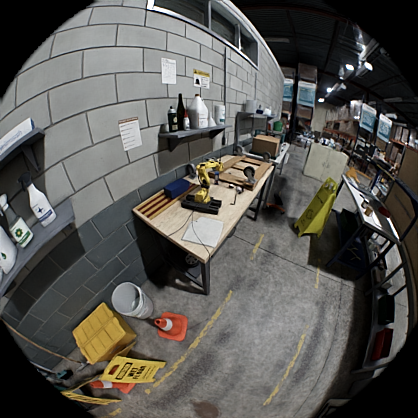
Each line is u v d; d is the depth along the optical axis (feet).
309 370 1.555
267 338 2.879
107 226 2.646
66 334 1.460
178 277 4.672
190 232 2.541
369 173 15.838
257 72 5.567
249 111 5.516
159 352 2.542
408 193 1.117
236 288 4.348
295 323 3.084
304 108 18.181
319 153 9.899
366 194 3.869
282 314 3.432
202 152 4.695
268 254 5.392
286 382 1.475
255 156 6.175
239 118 5.549
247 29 2.880
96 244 2.476
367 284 3.193
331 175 10.097
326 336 2.336
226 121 5.164
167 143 3.301
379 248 3.851
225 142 5.448
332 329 2.448
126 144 2.385
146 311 3.210
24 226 0.725
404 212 1.760
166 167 3.616
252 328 3.212
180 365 2.284
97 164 2.019
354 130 15.933
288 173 11.928
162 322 2.375
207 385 1.775
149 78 1.988
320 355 1.854
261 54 5.004
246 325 3.311
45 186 1.210
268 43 11.760
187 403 1.177
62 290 1.671
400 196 2.103
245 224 6.795
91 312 2.466
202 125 3.279
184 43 1.920
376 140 11.454
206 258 2.146
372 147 12.504
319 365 1.552
